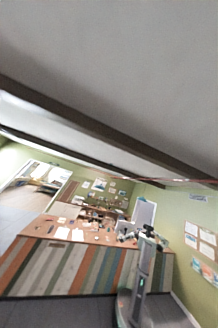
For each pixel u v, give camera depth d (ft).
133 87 1.613
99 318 3.546
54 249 4.129
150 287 5.054
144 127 2.476
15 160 10.385
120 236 4.910
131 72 1.419
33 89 2.299
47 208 10.099
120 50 1.228
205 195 6.318
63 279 3.943
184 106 1.667
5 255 3.578
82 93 2.030
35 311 3.247
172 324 4.028
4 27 1.349
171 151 3.215
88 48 1.301
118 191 13.769
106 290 4.347
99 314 3.653
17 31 1.349
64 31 1.211
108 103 2.081
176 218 7.253
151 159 3.209
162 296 5.086
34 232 4.172
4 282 3.373
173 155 3.435
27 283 3.556
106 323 3.473
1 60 1.847
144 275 3.770
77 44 1.295
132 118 2.297
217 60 1.075
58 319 3.226
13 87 2.132
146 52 1.177
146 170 6.491
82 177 12.489
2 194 11.540
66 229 5.088
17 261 3.637
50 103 2.351
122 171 8.425
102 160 7.476
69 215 9.461
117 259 4.900
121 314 3.416
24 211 9.265
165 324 3.957
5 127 6.142
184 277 5.270
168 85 1.440
